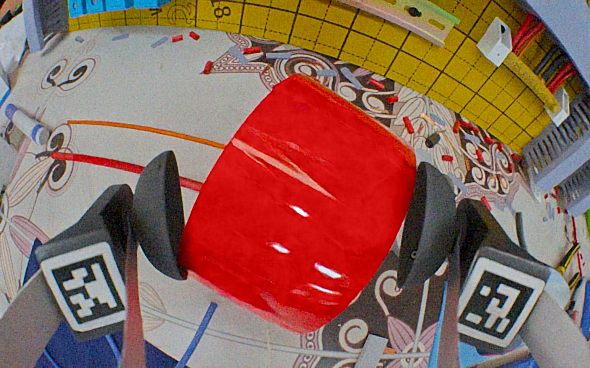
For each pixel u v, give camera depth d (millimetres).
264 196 60
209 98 176
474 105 222
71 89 148
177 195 86
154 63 175
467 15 141
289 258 63
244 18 187
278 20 188
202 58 187
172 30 192
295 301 67
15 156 109
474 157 225
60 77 147
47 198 119
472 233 59
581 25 52
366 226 63
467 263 56
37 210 112
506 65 151
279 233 62
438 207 55
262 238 62
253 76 191
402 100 221
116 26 181
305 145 64
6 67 114
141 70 170
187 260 70
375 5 160
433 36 169
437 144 214
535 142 222
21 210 105
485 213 55
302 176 62
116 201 54
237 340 130
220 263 66
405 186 69
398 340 151
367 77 220
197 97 174
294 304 68
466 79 199
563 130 172
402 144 81
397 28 176
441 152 213
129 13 168
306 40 204
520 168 251
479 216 54
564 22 63
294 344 137
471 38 159
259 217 61
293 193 61
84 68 157
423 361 148
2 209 94
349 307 152
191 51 187
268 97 65
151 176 54
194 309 130
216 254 65
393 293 161
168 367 112
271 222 61
